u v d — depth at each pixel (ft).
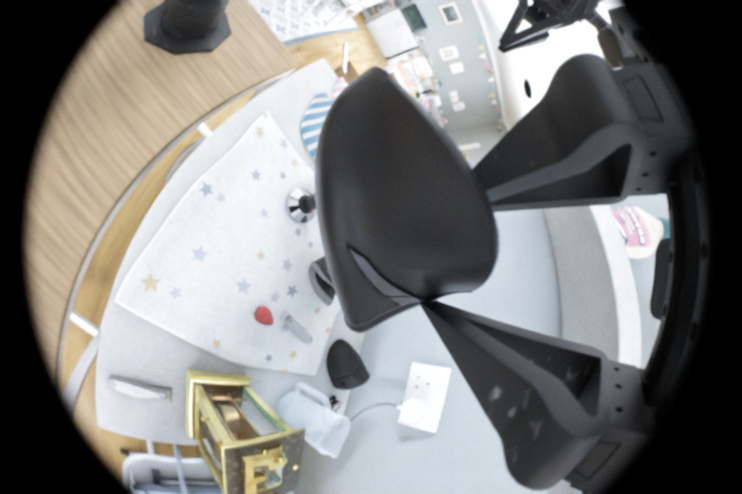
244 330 0.667
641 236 0.384
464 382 0.951
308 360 0.932
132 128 0.378
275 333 0.795
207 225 0.578
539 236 1.141
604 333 0.342
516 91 7.470
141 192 1.534
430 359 1.151
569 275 0.751
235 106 2.770
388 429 0.971
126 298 0.285
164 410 0.274
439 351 1.152
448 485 0.530
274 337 0.786
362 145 0.170
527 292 1.026
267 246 0.812
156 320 0.367
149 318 0.345
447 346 0.186
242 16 0.679
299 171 0.978
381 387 1.190
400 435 0.911
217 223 0.614
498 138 11.832
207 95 0.704
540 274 1.023
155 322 0.362
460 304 1.253
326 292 0.991
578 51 1.457
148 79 0.354
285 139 0.888
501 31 5.012
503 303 1.089
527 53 4.071
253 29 0.811
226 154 0.627
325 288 0.997
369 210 0.191
